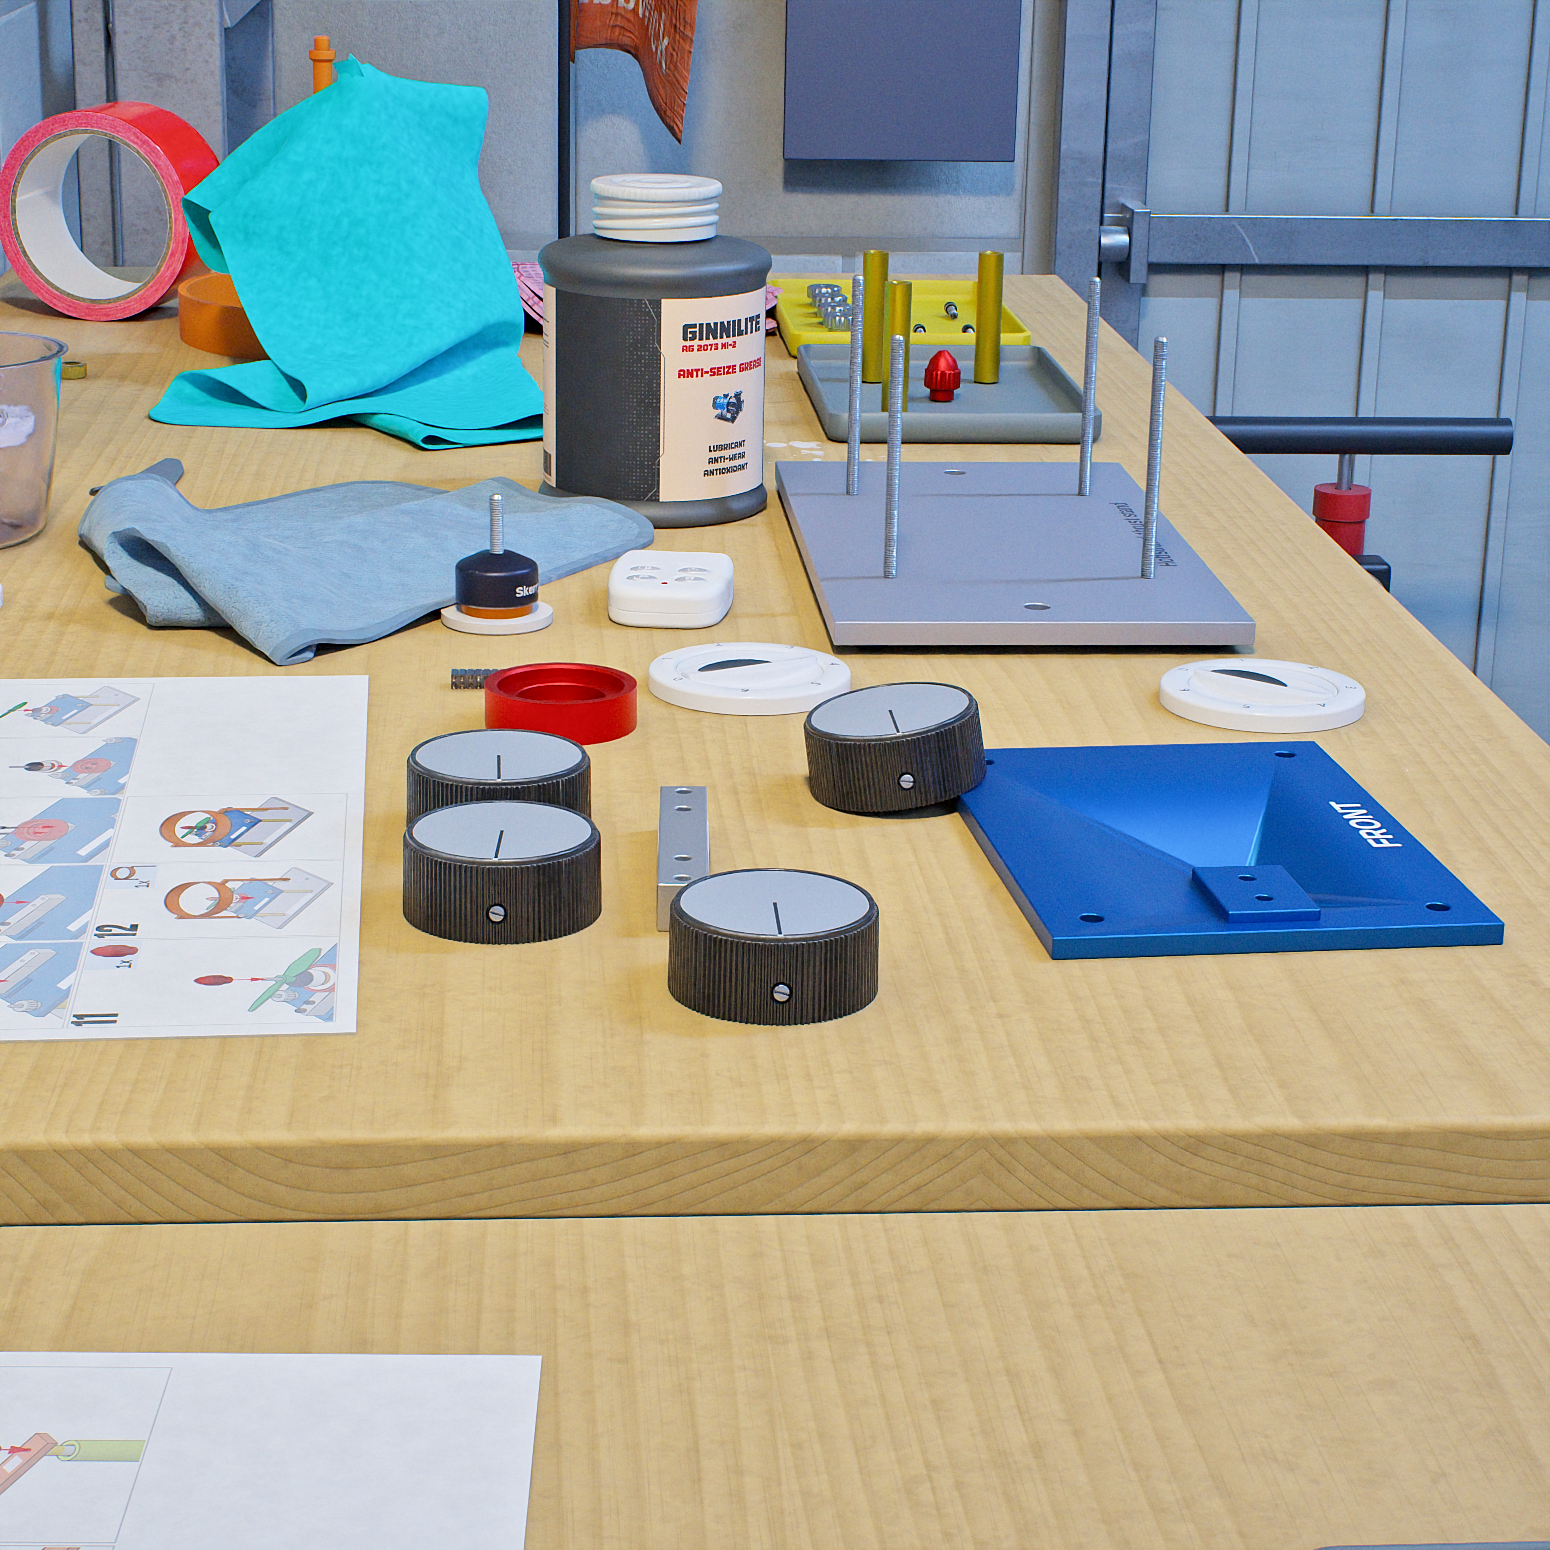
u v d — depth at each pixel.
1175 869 0.826
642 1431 0.554
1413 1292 0.611
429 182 1.462
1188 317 2.607
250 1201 0.674
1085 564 1.116
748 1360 0.579
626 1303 0.600
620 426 1.197
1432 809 0.898
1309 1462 0.548
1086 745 0.950
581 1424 0.556
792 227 2.519
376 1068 0.705
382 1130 0.674
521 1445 0.547
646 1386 0.569
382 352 1.428
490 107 2.473
